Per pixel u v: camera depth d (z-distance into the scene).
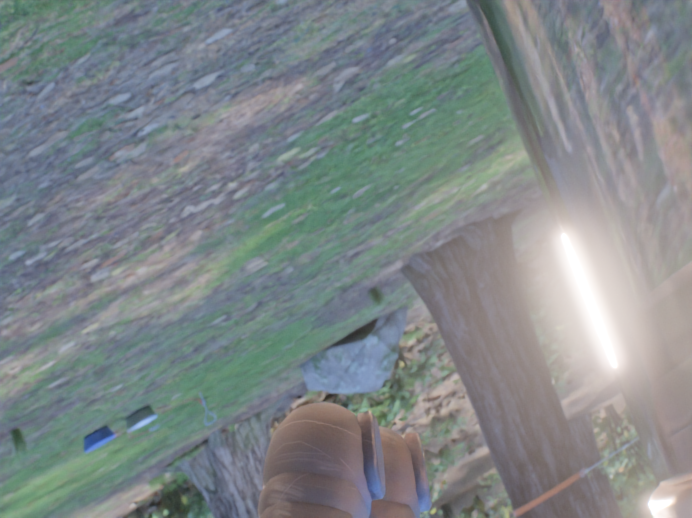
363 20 5.019
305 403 15.504
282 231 7.398
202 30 4.330
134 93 4.510
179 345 8.816
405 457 0.262
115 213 5.588
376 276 10.303
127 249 6.158
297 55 5.002
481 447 22.610
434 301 10.545
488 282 10.518
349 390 12.620
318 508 0.238
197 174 5.678
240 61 4.750
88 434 10.113
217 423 13.363
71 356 7.509
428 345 15.616
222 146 5.512
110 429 10.163
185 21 4.200
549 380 10.644
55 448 9.932
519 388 10.490
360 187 7.407
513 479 10.502
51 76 4.047
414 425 19.675
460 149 7.845
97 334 7.355
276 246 7.657
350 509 0.239
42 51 3.869
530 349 10.570
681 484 0.196
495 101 7.215
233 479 14.104
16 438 8.482
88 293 6.501
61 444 9.899
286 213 7.082
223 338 9.369
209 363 10.005
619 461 29.776
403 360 15.416
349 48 5.223
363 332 12.375
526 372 10.521
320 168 6.630
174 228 6.241
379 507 0.258
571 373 19.737
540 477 10.448
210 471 14.233
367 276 10.092
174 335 8.437
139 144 4.988
